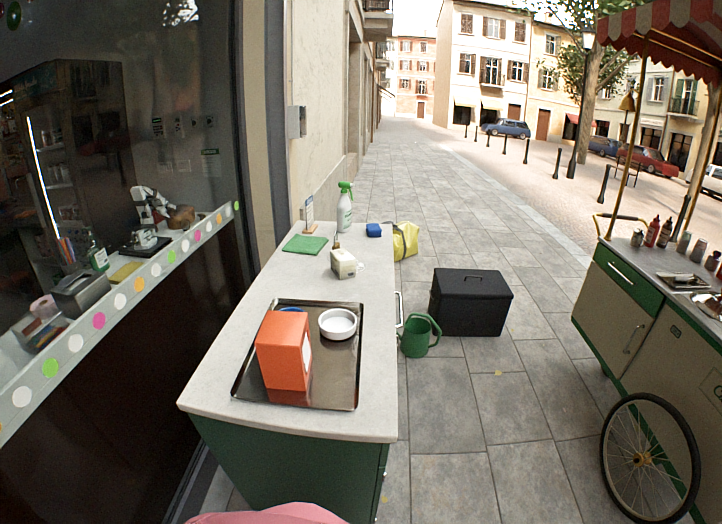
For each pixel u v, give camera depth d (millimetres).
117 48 1571
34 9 1366
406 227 3078
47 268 2018
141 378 878
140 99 1743
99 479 599
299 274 1088
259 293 972
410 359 1891
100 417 663
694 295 847
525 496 1022
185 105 1760
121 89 1674
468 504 1031
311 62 2164
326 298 960
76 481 518
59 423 516
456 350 1954
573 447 1202
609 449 1139
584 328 1491
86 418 610
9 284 2031
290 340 577
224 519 267
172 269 1095
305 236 1359
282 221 1706
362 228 1485
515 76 22119
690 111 11447
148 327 942
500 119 21445
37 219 1664
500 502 1018
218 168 1943
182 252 1162
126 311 831
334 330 805
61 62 1137
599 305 1378
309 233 1410
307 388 635
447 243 3502
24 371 446
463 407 1532
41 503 394
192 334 1237
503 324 2006
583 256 3240
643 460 796
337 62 3332
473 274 2141
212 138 1855
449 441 1343
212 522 258
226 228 1554
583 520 857
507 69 21714
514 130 21147
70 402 566
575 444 1215
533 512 946
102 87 1498
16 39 1466
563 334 2027
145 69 1647
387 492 1111
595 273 1440
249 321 842
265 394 611
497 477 1132
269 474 707
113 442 693
